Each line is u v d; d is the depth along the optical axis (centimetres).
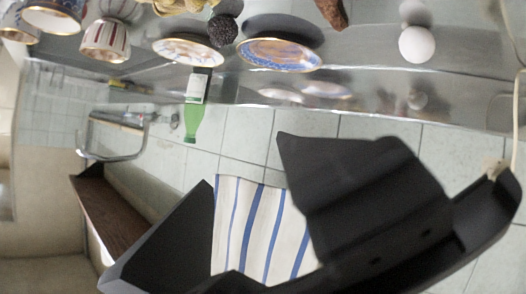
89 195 92.3
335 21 22.2
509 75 20.6
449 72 28.6
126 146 102.9
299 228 31.1
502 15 11.8
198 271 10.1
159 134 81.8
